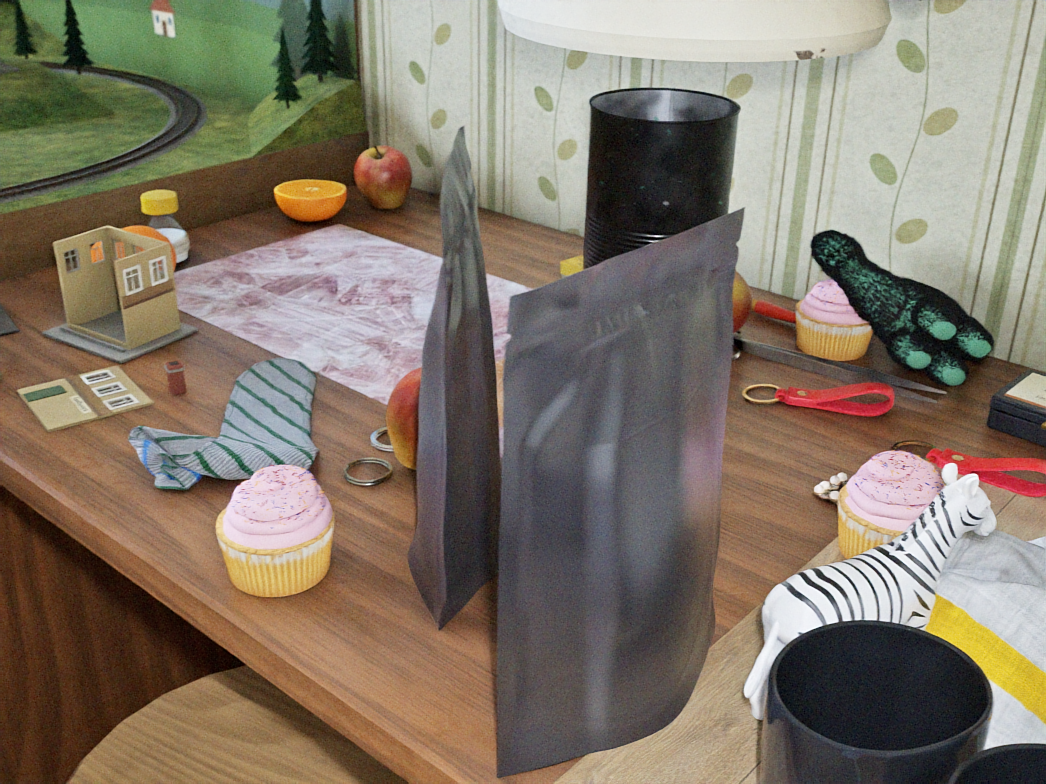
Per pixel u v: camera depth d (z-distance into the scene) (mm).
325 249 1086
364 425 777
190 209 1155
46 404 792
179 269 1035
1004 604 509
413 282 1013
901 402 822
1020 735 498
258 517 589
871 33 538
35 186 1080
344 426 775
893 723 481
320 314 945
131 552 645
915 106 876
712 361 508
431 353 557
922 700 470
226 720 937
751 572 632
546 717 492
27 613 1101
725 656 567
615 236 770
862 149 916
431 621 589
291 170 1236
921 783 408
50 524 1090
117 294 936
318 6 1253
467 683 547
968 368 875
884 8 554
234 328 916
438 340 547
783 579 627
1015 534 670
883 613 498
